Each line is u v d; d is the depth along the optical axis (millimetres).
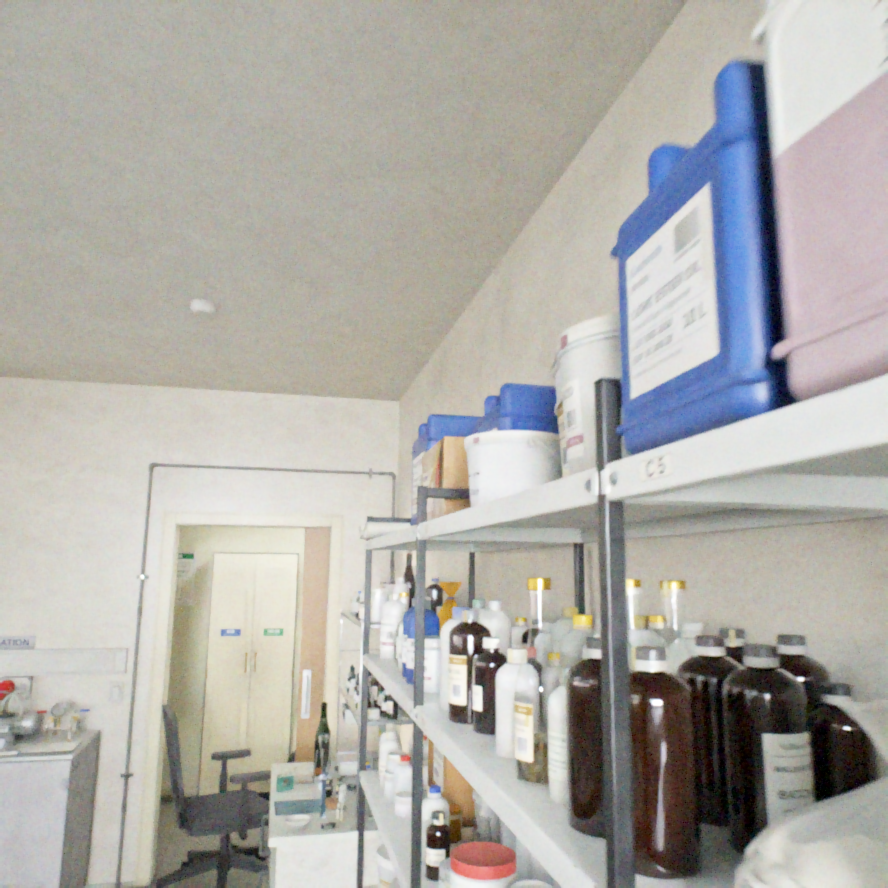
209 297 3173
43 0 1517
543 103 1835
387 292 3096
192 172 2171
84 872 4085
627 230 746
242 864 4228
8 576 4367
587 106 1845
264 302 3226
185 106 1861
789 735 798
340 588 4778
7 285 3060
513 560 2444
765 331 540
